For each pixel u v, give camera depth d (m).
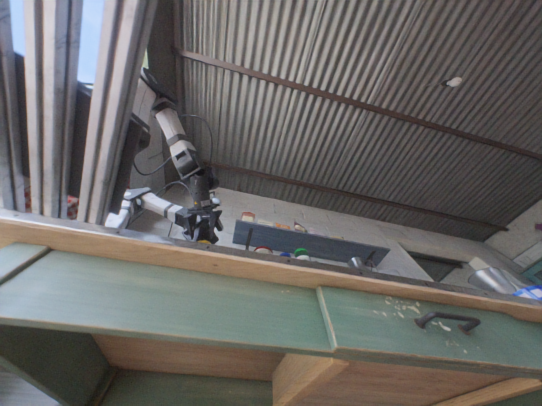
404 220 2.288
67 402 0.442
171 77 1.395
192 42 1.341
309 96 1.533
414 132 1.687
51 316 0.231
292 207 2.036
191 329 0.254
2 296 0.236
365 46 1.345
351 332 0.285
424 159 1.824
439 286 0.388
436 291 0.373
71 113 0.244
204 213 0.560
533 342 0.353
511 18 1.249
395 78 1.452
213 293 0.306
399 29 1.278
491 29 1.274
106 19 0.178
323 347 0.274
